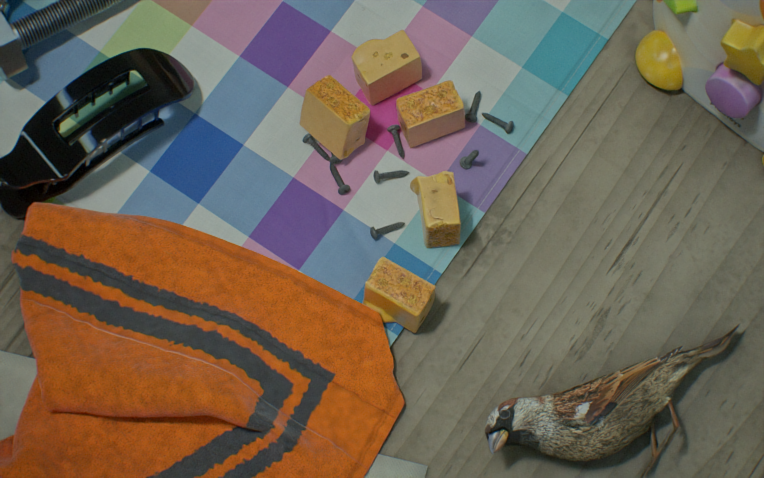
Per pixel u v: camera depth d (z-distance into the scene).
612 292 1.100
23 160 1.091
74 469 1.046
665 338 1.090
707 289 1.100
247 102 1.142
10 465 1.032
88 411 1.056
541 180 1.125
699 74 1.116
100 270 1.087
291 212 1.117
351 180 1.124
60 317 1.081
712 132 1.135
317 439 1.064
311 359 1.083
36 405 1.061
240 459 1.061
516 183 1.124
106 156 1.105
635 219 1.116
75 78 1.149
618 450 1.048
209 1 1.166
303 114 1.120
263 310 1.091
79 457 1.052
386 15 1.161
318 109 1.107
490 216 1.117
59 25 1.140
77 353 1.060
